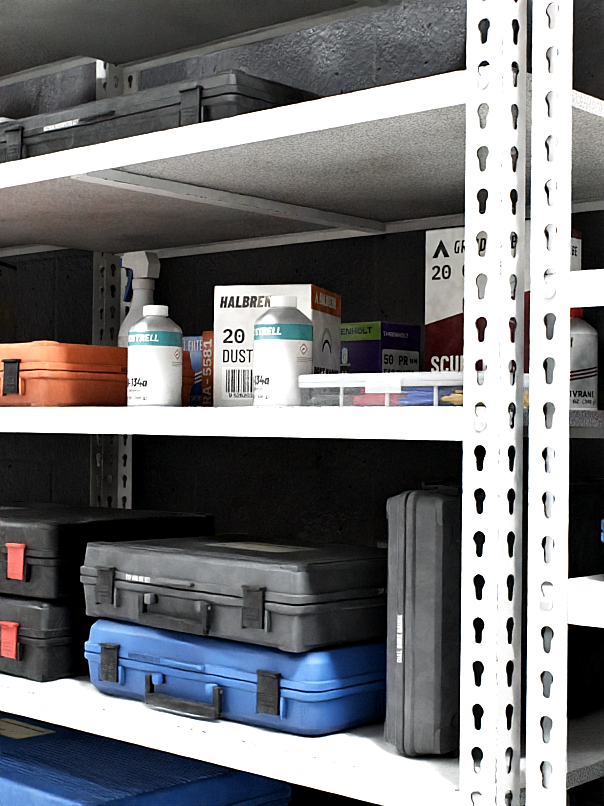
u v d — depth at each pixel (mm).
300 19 2159
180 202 1874
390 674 1338
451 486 1347
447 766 1296
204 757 1429
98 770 1789
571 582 1180
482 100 1208
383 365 1776
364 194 1792
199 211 1951
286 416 1361
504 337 1195
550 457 1191
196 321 2429
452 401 1314
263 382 1472
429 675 1307
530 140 1445
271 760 1364
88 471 2622
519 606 1211
